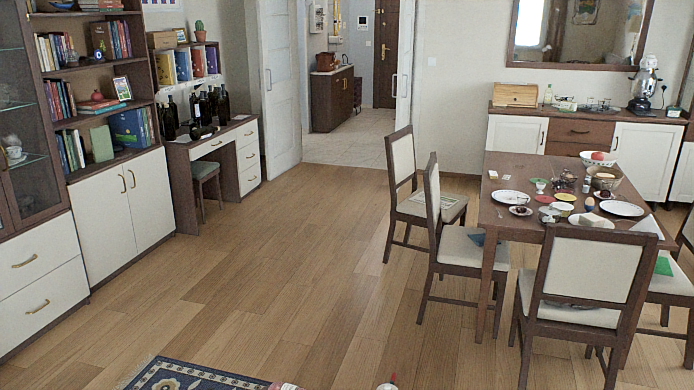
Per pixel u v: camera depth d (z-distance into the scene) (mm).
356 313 2896
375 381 2373
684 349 2595
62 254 2718
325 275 3301
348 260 3495
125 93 3372
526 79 4617
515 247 3687
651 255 1822
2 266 2375
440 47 4737
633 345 2626
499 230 2373
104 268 3111
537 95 4361
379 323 2805
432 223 2544
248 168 4536
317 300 3022
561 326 2095
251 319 2838
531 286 2302
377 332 2728
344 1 7834
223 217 4194
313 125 6946
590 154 3135
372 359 2520
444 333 2721
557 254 1924
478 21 4558
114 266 3197
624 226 2279
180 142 3645
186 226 3855
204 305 2969
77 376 2398
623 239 1824
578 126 4197
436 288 3153
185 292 3102
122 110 3150
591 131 4181
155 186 3518
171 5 3991
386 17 7994
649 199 4242
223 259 3504
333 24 7427
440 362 2500
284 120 5148
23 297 2506
